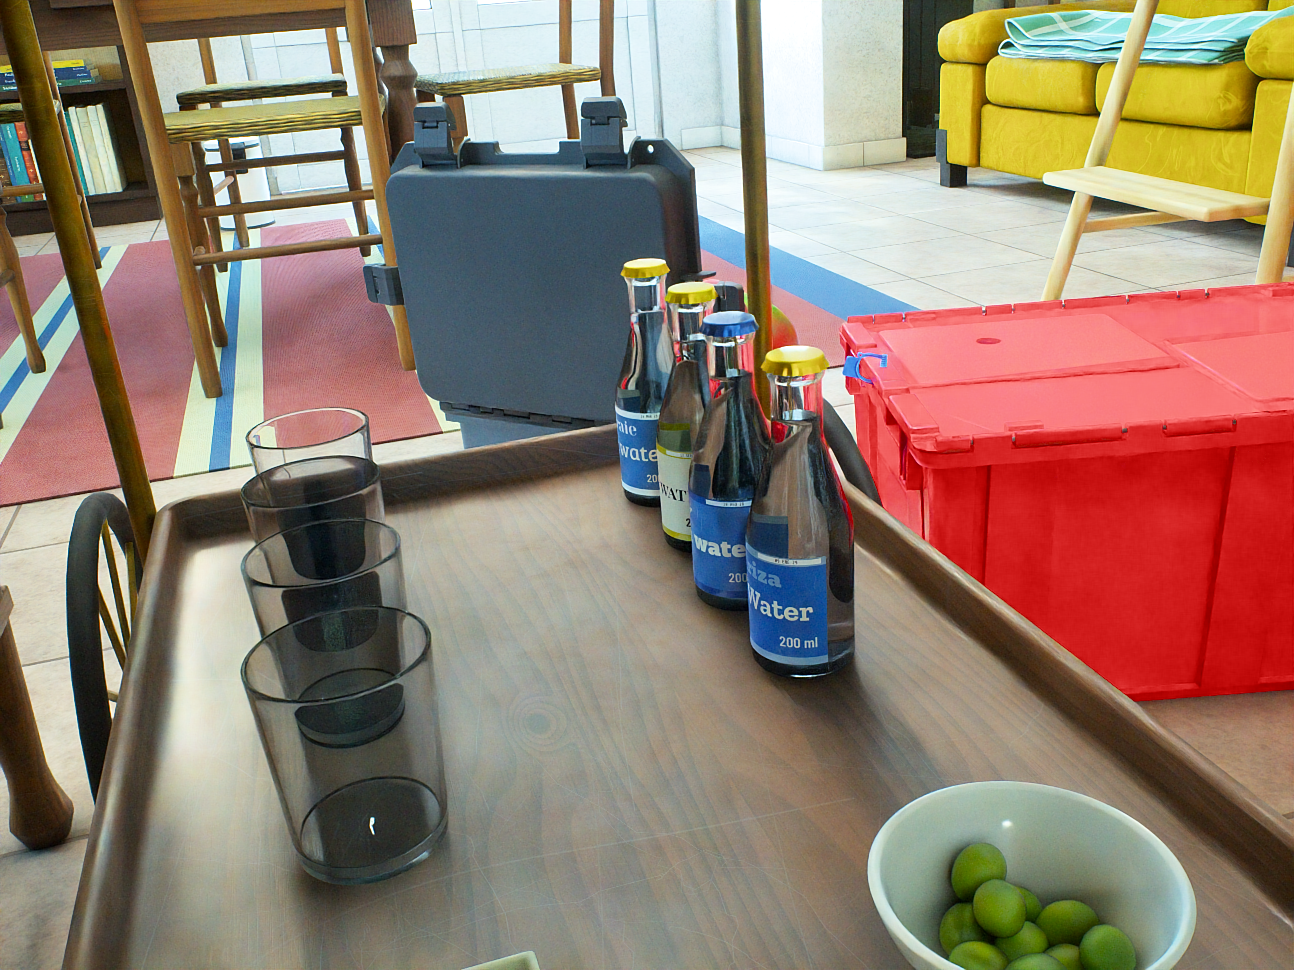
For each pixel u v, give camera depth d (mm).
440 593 723
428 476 865
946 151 3569
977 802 443
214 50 4336
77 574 741
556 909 464
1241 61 2492
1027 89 3121
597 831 505
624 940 446
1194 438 927
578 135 3071
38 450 1909
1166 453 952
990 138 3373
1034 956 386
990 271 2575
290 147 4535
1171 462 956
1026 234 2901
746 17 808
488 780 544
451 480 872
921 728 557
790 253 2900
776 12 4269
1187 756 479
